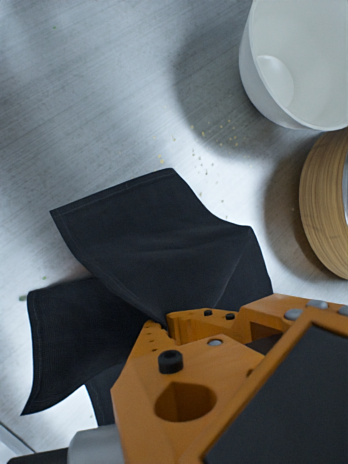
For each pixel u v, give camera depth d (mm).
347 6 237
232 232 192
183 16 244
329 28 251
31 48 201
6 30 196
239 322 103
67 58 209
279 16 246
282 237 272
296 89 276
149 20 233
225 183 252
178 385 68
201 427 52
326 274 289
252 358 73
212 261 177
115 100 221
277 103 205
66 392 171
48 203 201
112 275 163
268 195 268
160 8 237
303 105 268
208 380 66
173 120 237
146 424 58
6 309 190
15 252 193
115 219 215
